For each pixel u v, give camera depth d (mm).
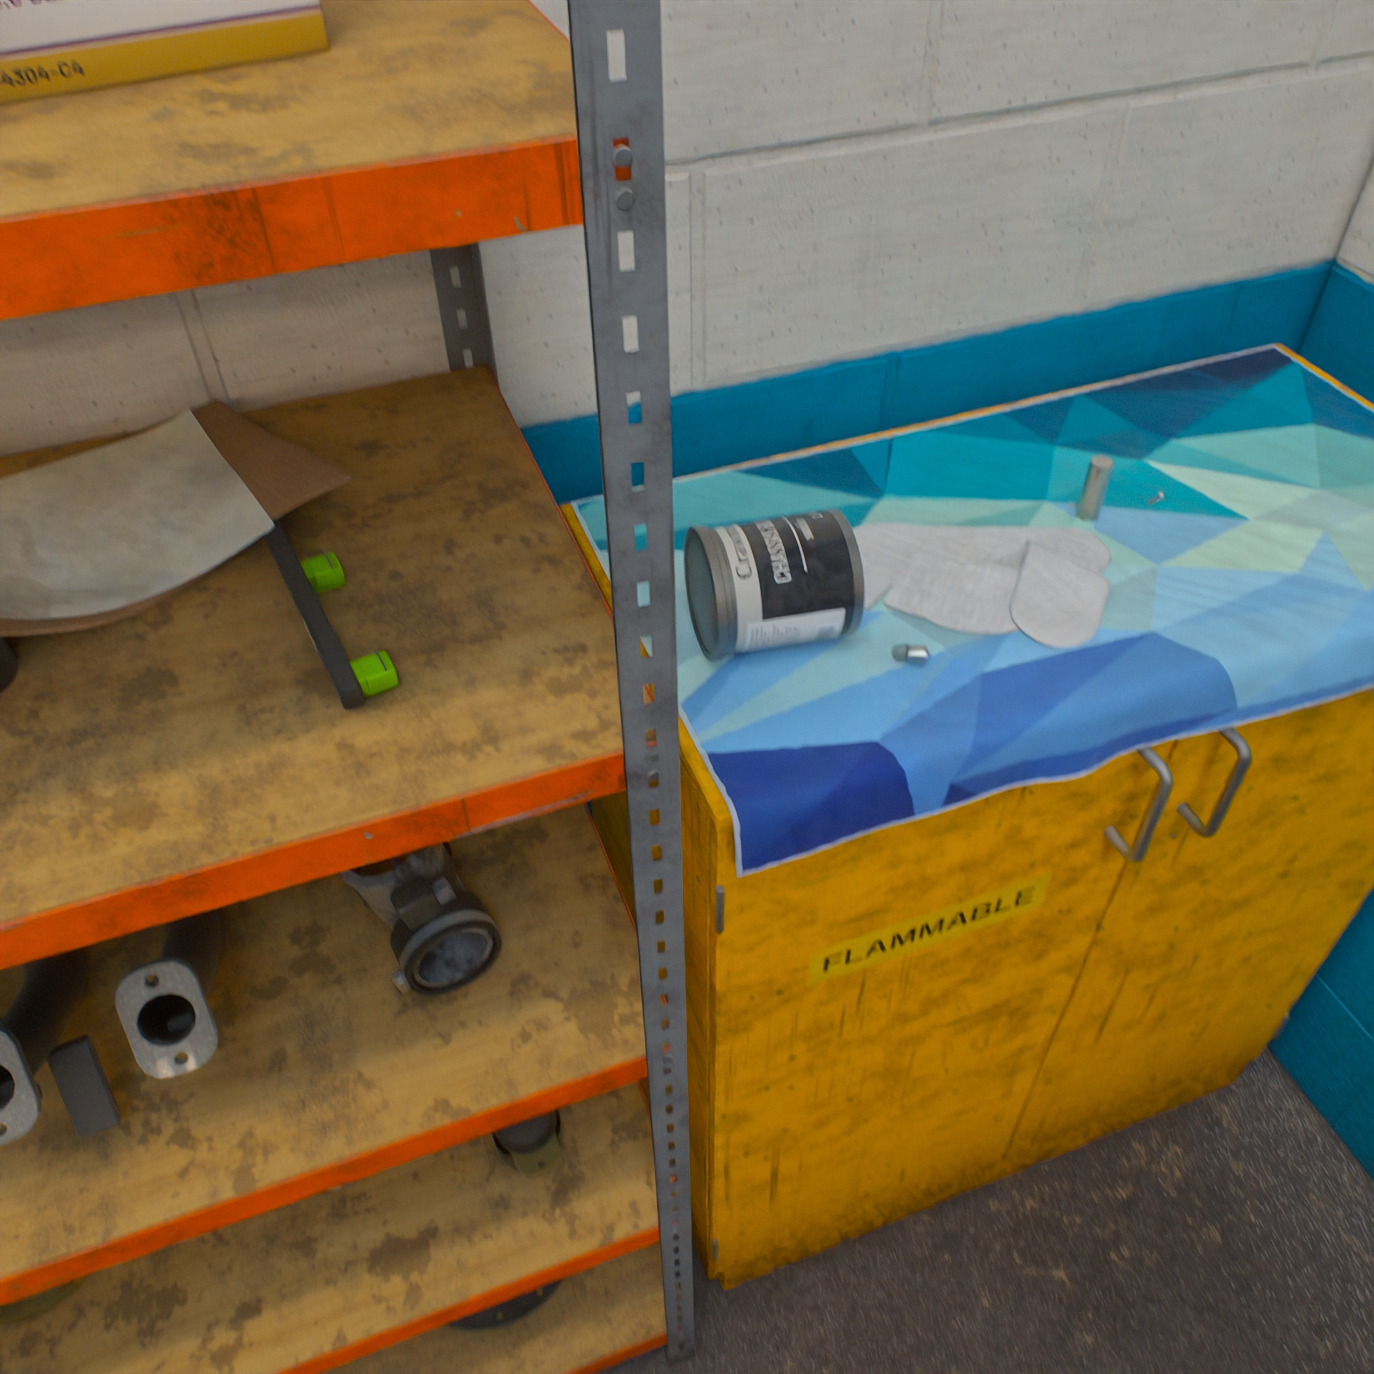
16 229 412
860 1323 1597
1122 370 1382
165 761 710
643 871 797
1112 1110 1710
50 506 896
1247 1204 1704
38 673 767
